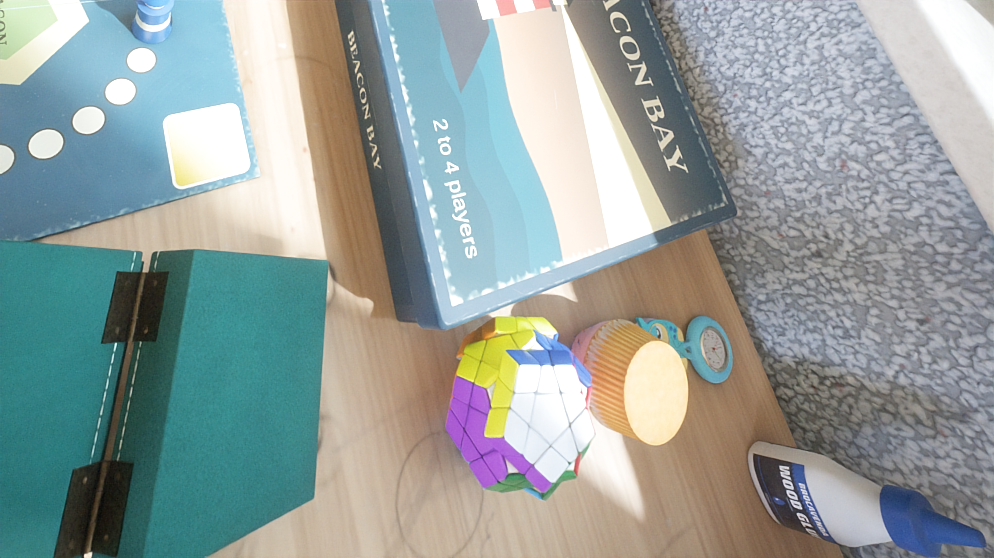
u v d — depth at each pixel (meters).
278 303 0.257
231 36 0.360
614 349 0.336
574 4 0.435
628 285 0.416
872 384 0.394
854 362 0.403
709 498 0.371
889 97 0.378
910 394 0.376
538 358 0.287
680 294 0.434
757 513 0.383
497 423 0.270
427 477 0.302
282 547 0.263
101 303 0.206
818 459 0.364
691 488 0.369
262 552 0.259
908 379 0.377
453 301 0.290
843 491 0.345
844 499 0.343
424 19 0.362
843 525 0.344
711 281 0.455
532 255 0.323
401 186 0.314
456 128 0.337
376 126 0.347
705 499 0.370
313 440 0.260
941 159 0.355
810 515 0.358
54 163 0.284
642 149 0.400
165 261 0.224
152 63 0.327
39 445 0.177
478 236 0.312
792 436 0.425
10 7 0.306
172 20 0.332
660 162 0.403
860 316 0.400
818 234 0.419
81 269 0.201
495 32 0.385
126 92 0.314
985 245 0.340
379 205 0.346
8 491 0.167
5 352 0.173
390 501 0.290
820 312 0.422
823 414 0.423
